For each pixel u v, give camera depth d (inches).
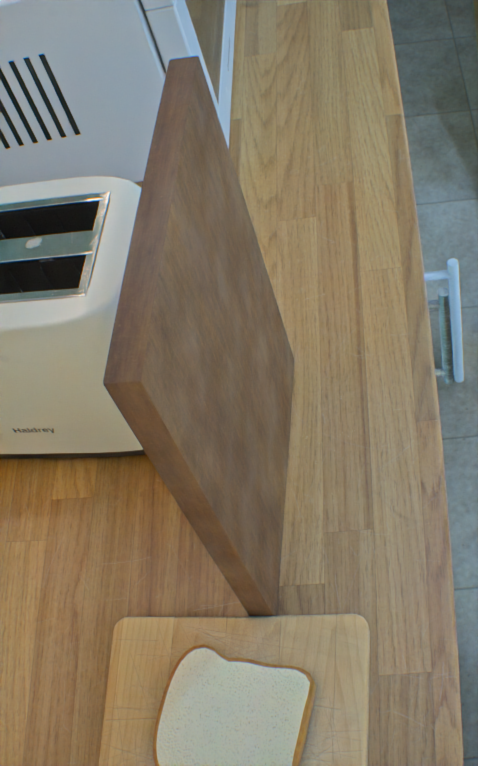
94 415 30.05
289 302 34.56
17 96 35.05
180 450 19.40
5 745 27.83
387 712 25.94
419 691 26.05
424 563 28.12
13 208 29.50
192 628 27.93
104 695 28.09
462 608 62.96
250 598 26.61
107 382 17.37
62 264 28.15
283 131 39.60
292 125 39.68
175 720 25.97
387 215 35.77
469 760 57.25
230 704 25.89
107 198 28.71
